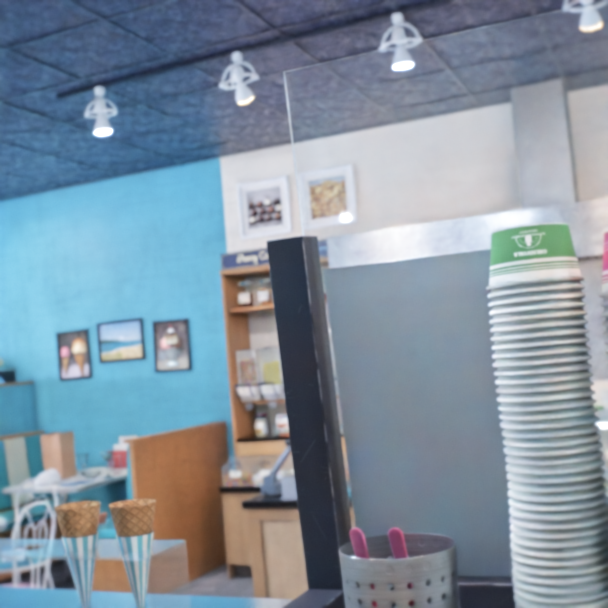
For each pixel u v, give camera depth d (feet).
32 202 25.422
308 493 2.910
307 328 2.875
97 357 24.348
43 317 25.145
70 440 22.185
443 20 14.663
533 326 2.183
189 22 13.798
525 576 2.211
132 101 17.507
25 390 24.859
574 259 2.243
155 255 23.669
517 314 2.214
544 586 2.168
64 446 21.800
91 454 24.351
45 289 25.142
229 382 21.281
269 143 21.986
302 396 2.897
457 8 14.185
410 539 2.567
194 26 14.008
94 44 14.359
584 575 2.149
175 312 23.370
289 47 15.333
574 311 2.201
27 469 24.019
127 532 2.758
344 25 14.351
